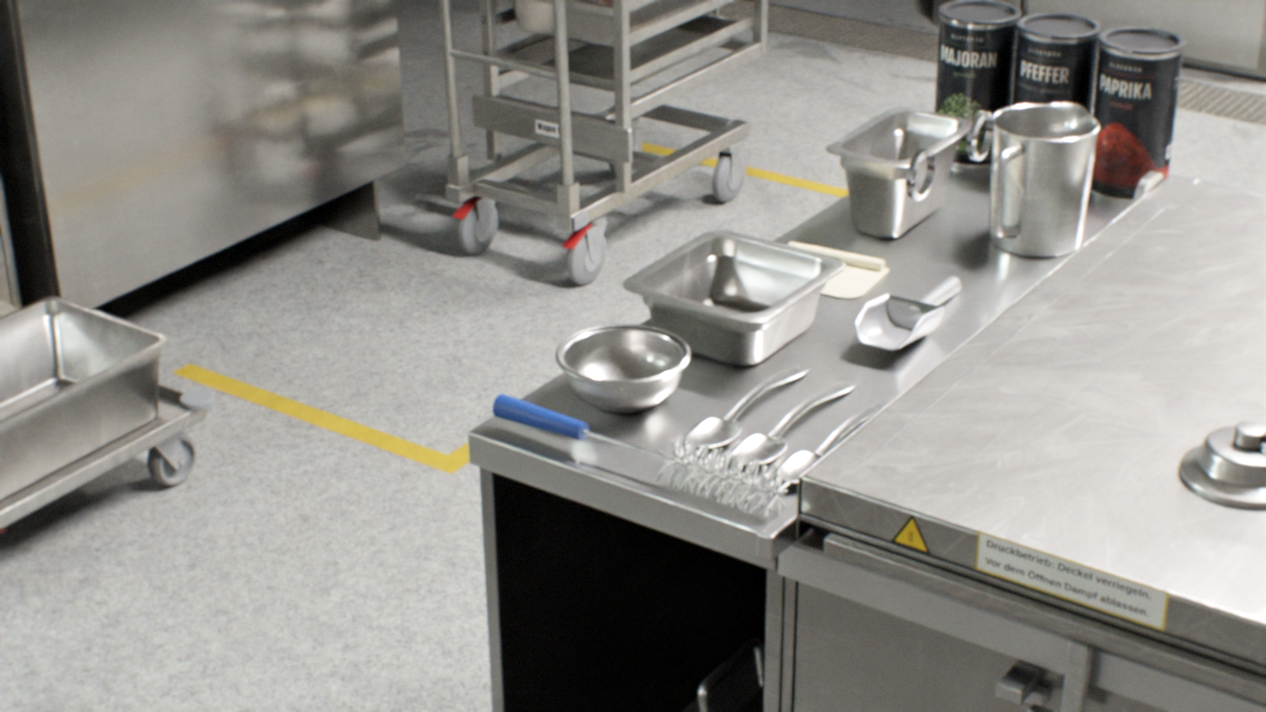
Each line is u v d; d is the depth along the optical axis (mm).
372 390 3794
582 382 1752
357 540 3299
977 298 1997
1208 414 1627
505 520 1813
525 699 1921
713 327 1846
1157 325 1783
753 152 4952
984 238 2137
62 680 2944
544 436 1743
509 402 1737
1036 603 1452
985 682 1534
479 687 2921
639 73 4172
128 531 3331
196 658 2994
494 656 1870
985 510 1492
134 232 3831
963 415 1631
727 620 2244
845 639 1603
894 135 2214
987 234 2147
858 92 5366
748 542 1606
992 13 2297
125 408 3334
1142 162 2201
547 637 1926
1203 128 5085
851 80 5459
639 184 4278
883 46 5751
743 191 4712
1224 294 1842
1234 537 1453
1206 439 1529
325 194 4266
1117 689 1446
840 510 1534
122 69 3701
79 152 3665
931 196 2168
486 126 4342
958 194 2254
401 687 2923
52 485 3159
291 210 4189
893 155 2218
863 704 1618
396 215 4598
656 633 2110
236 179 4028
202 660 2989
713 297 1992
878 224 2126
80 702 2894
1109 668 1443
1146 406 1641
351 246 4434
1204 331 1770
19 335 3468
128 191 3791
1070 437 1594
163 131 3827
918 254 2099
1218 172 4799
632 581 2038
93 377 3229
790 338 1899
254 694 2910
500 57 4306
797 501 1556
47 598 3147
